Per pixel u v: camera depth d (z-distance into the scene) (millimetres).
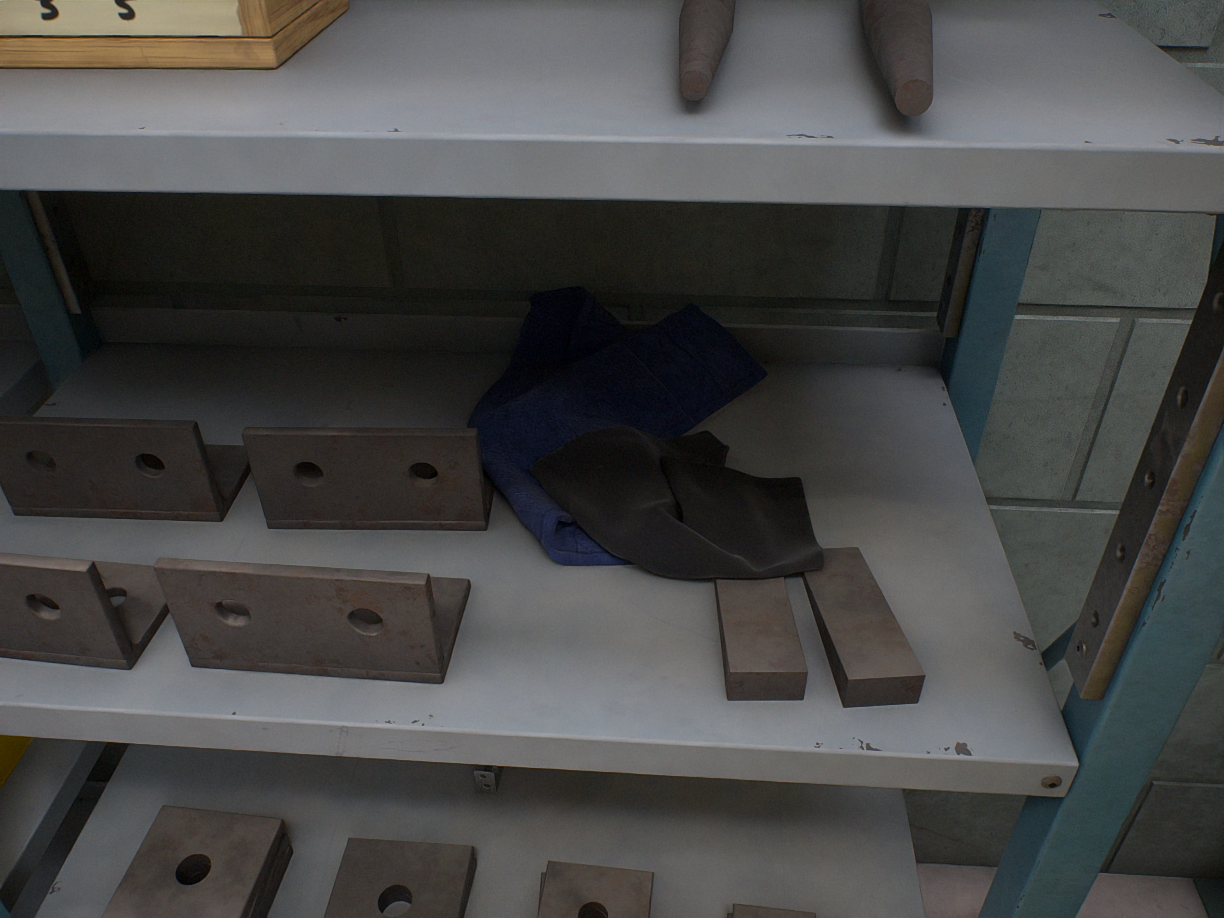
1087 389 850
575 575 597
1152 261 778
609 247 806
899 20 349
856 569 590
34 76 383
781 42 408
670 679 533
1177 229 761
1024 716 510
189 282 857
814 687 527
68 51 385
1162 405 398
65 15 377
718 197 328
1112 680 458
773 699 520
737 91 356
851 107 340
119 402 754
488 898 773
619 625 564
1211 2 665
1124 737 475
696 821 825
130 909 717
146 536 630
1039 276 792
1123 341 824
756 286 817
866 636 533
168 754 883
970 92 353
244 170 335
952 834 1244
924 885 1266
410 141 325
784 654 520
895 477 670
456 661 544
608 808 836
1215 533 398
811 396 750
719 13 374
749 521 616
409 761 875
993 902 609
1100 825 517
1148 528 406
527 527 616
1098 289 795
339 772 867
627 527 605
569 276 824
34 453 703
